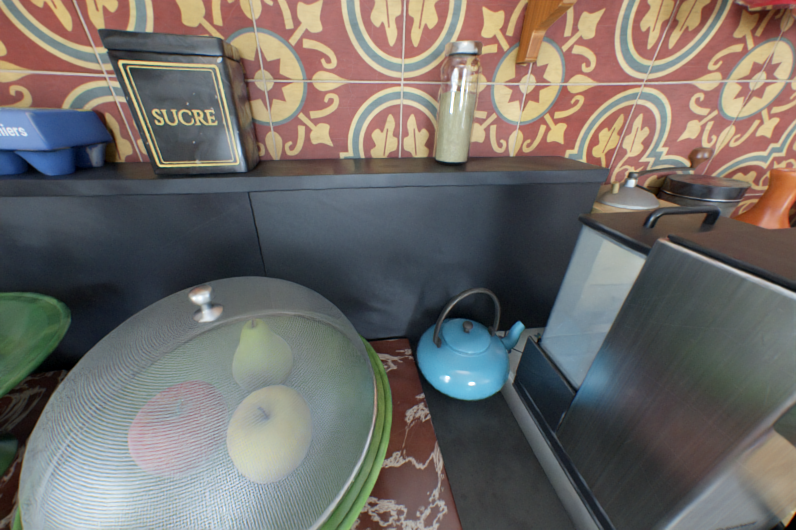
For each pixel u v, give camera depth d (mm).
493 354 417
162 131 342
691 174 555
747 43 469
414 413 397
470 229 441
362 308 488
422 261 458
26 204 351
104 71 388
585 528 338
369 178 382
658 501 235
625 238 252
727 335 185
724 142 545
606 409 274
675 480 221
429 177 391
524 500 329
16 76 380
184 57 314
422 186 396
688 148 541
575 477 320
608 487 279
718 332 189
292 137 451
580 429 307
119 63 308
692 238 209
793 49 482
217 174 373
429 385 459
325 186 380
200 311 243
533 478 347
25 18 356
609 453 275
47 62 377
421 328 527
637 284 237
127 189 352
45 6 353
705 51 466
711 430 197
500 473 351
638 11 428
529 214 441
